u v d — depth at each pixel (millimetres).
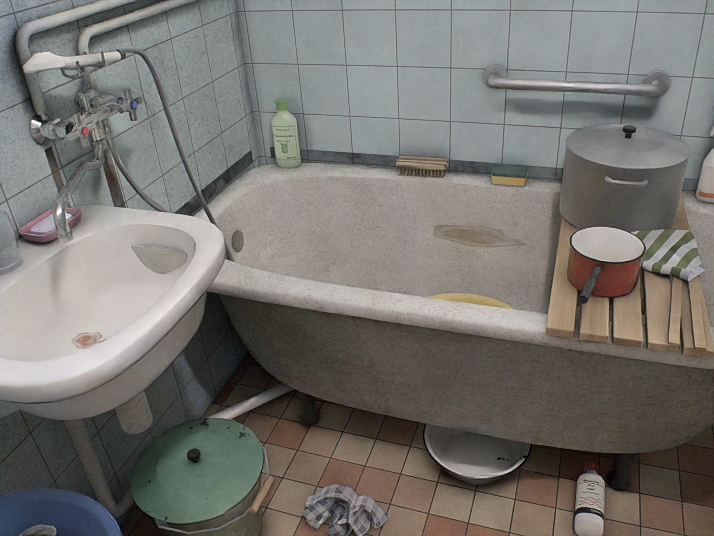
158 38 1478
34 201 1190
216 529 1272
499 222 1791
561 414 1374
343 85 1808
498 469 1647
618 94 1511
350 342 1450
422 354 1395
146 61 1331
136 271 1233
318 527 1526
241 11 1791
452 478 1637
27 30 1093
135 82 1422
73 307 1160
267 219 1897
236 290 1400
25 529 1037
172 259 1195
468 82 1685
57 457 1328
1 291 1018
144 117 1469
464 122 1748
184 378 1773
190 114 1643
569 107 1631
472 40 1624
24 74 1114
